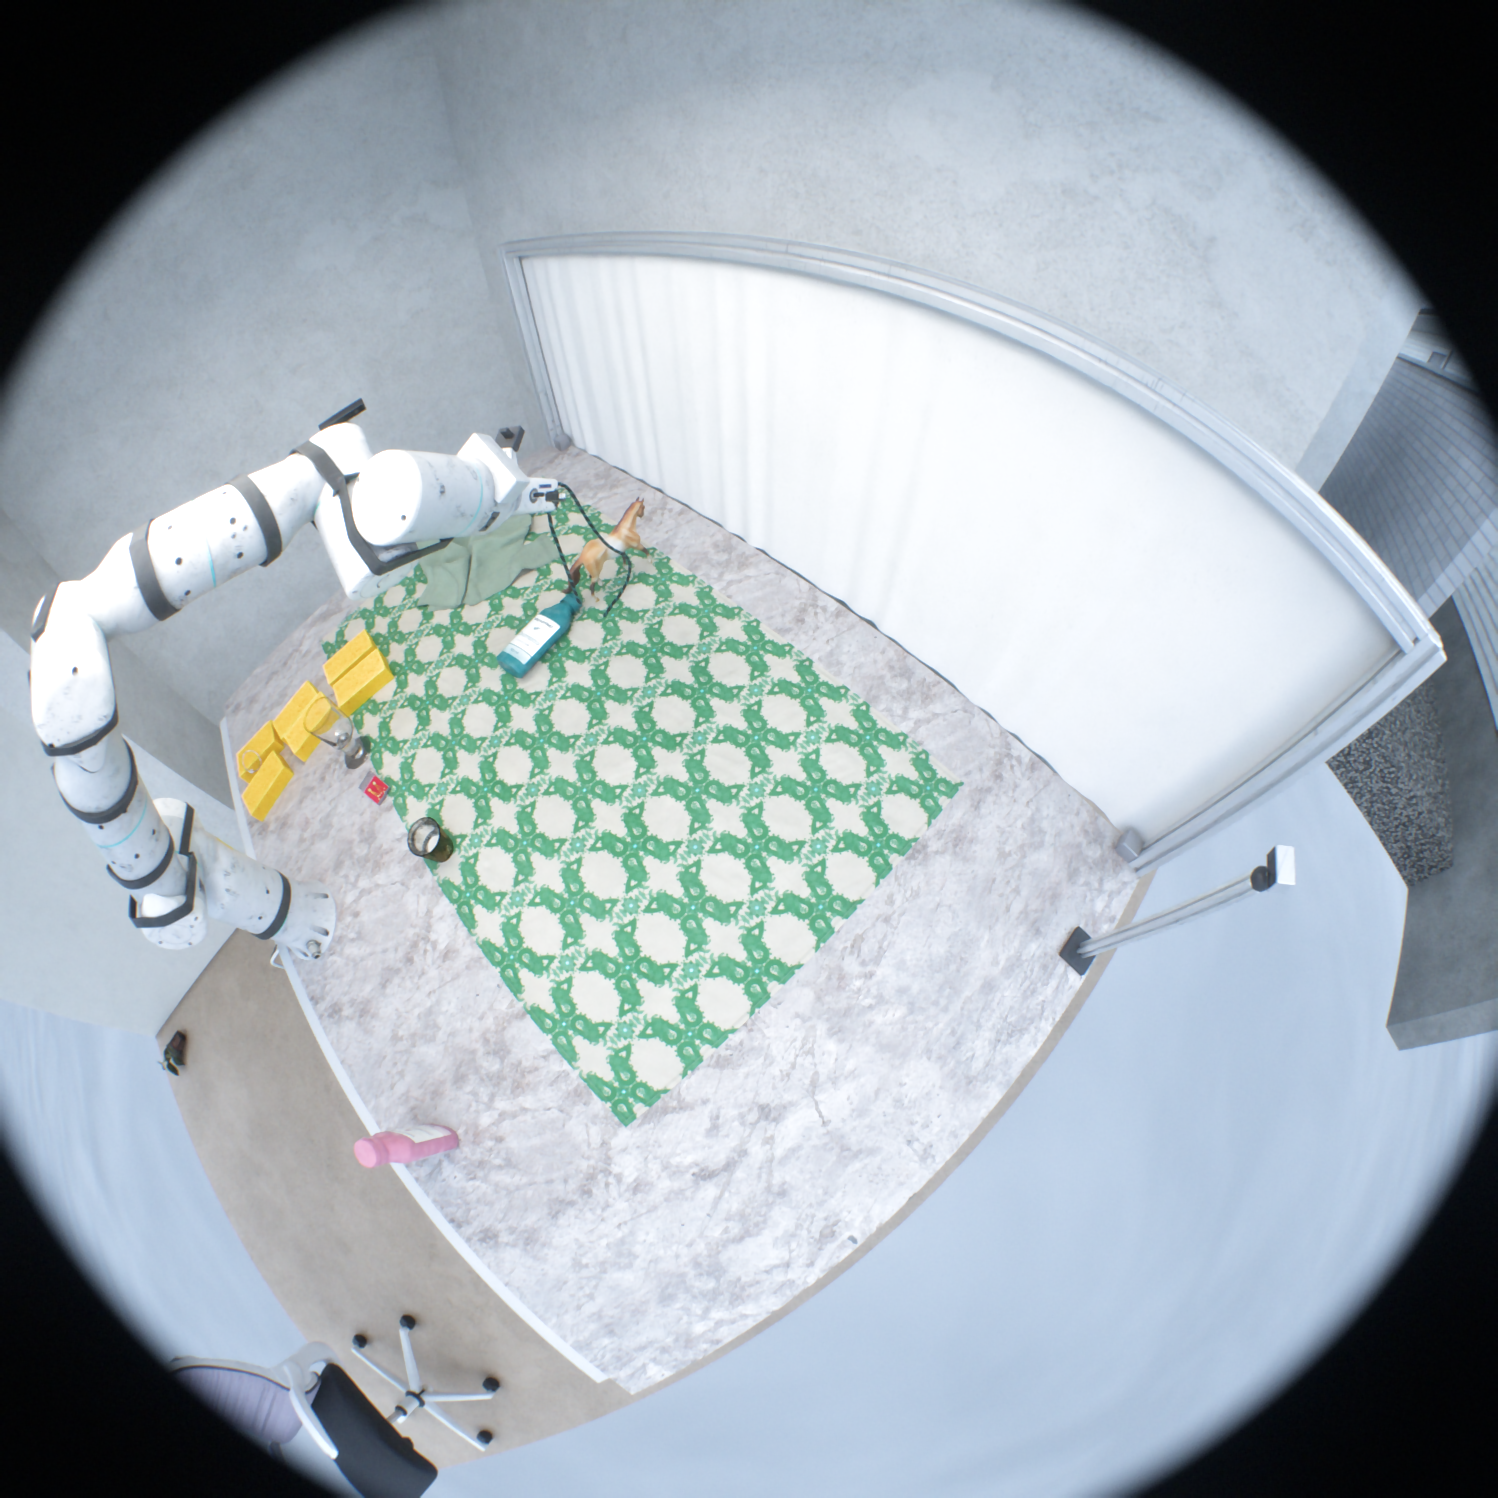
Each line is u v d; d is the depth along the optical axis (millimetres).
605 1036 721
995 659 836
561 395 1248
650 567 1127
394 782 918
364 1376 700
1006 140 266
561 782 907
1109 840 820
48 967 670
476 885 827
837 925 788
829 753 915
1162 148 149
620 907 810
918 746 915
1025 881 801
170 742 1109
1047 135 228
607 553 1007
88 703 211
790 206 546
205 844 519
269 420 1028
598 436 1273
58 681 171
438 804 895
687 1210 598
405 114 490
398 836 869
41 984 631
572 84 426
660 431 1071
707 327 745
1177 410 325
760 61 297
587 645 1037
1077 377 412
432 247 990
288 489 374
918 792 878
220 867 543
